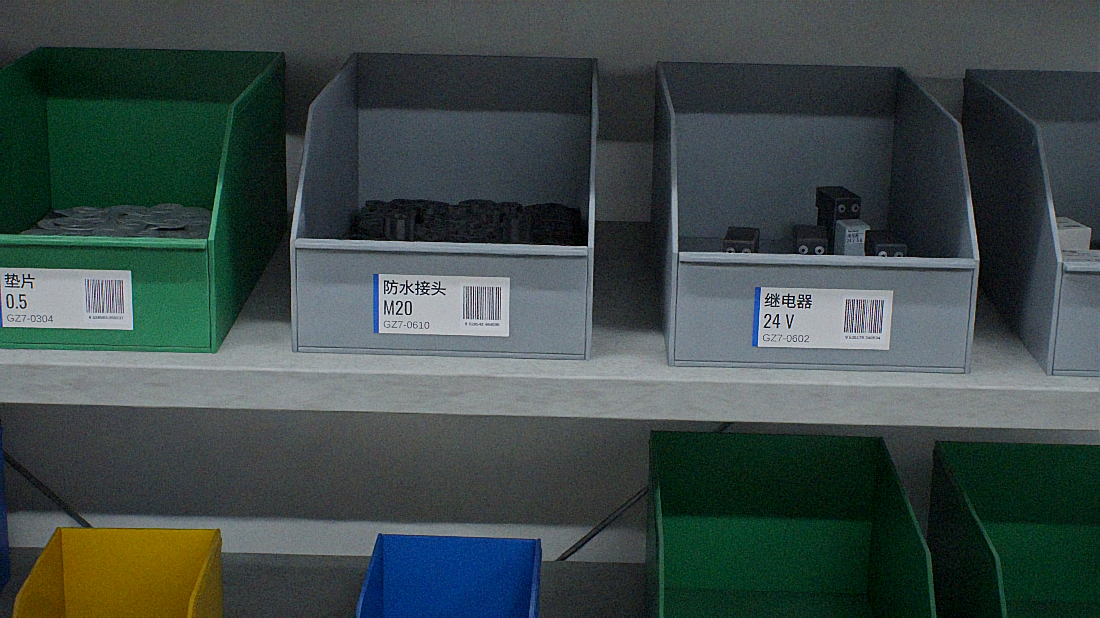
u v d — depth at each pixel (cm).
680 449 165.1
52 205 159.3
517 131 157.6
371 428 173.3
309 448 173.9
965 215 127.6
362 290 126.8
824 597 167.6
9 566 168.0
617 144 165.7
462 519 175.6
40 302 126.5
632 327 135.3
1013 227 137.0
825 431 172.7
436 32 163.2
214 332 127.1
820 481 165.6
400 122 157.7
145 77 156.2
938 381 125.1
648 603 158.0
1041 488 164.7
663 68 155.1
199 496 175.4
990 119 145.4
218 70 156.0
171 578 153.2
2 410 173.4
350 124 153.1
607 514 175.3
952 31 162.5
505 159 158.3
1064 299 125.2
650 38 163.1
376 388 125.1
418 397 125.2
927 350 126.3
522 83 156.5
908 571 147.9
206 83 156.3
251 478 174.8
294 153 166.3
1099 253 140.5
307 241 125.5
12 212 148.0
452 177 158.8
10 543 177.0
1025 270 133.1
